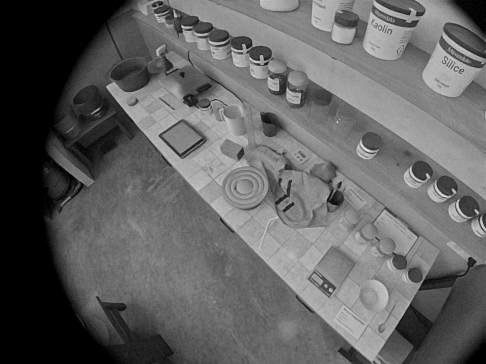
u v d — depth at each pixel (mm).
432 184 655
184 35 987
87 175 1943
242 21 934
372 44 474
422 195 666
